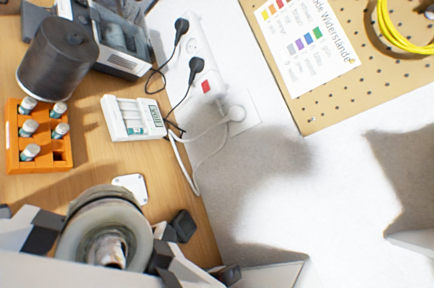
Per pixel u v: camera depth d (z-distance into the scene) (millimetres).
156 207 450
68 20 314
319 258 411
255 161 485
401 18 327
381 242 357
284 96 427
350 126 381
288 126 443
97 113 435
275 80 458
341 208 390
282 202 450
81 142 387
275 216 459
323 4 386
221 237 537
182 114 610
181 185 531
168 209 472
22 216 71
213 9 548
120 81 518
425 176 327
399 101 344
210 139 555
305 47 404
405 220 340
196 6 580
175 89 626
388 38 307
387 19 307
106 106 434
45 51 285
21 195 295
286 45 424
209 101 516
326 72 384
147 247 92
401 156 343
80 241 82
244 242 501
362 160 372
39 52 289
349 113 365
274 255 461
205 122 564
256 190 483
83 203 102
